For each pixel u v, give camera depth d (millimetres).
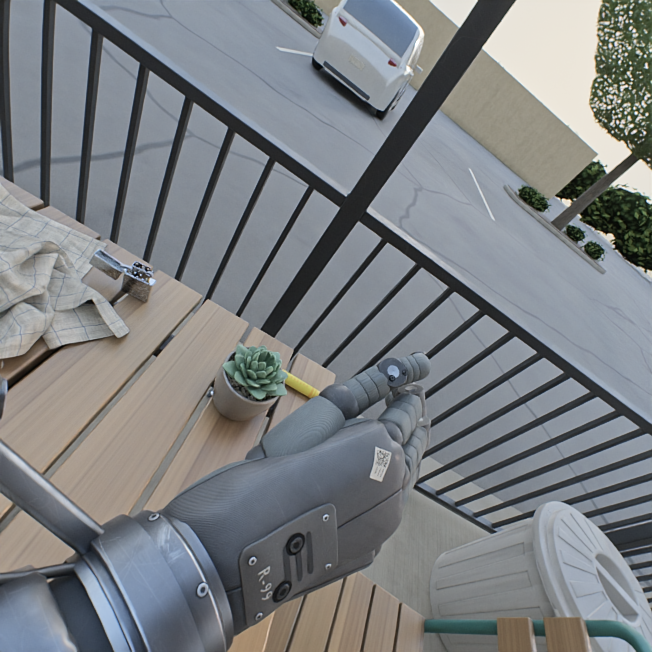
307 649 552
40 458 312
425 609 1162
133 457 352
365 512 146
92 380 377
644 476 1061
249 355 409
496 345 889
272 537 120
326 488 135
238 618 118
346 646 583
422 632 665
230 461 403
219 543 114
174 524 117
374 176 696
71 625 88
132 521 111
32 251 382
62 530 99
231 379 414
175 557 105
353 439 149
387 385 179
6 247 387
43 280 383
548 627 522
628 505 1144
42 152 852
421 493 1481
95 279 457
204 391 441
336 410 160
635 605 911
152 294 492
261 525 120
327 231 789
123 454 349
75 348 389
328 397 166
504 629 562
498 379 961
